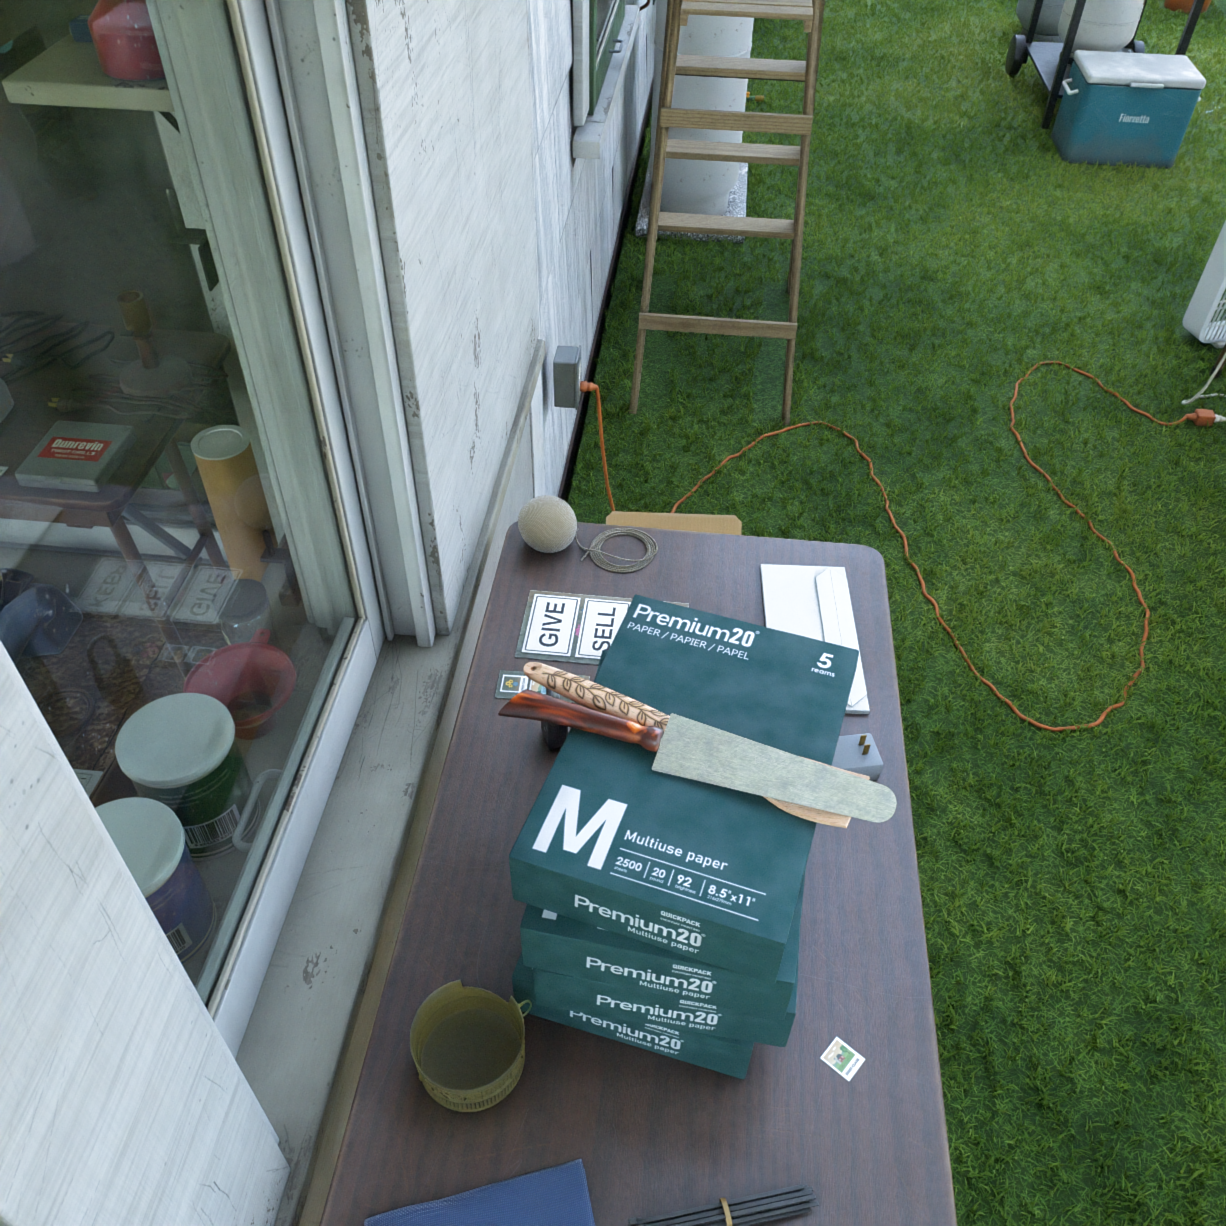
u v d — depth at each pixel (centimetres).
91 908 54.3
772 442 282.3
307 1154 90.6
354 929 105.3
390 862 110.7
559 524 136.3
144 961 60.5
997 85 473.3
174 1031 65.1
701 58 279.1
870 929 102.8
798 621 131.2
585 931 82.4
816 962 100.3
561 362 216.8
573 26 218.2
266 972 102.0
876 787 82.1
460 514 133.7
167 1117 65.2
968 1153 157.1
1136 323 328.2
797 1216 85.0
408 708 125.3
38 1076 50.8
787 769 83.8
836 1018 96.5
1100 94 397.8
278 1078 95.0
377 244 97.3
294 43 85.7
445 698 128.4
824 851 108.9
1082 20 441.3
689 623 97.7
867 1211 85.4
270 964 102.6
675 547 141.6
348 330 103.8
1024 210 384.8
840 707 90.9
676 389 297.1
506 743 118.1
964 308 333.8
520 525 137.7
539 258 203.6
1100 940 183.0
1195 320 317.6
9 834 47.0
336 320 103.1
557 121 214.5
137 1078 60.8
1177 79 391.9
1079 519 262.0
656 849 80.7
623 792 84.4
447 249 115.7
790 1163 87.8
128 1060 59.6
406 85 95.8
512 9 138.9
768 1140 89.1
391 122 92.4
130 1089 60.1
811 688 92.3
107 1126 57.9
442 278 114.6
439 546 123.8
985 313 332.3
